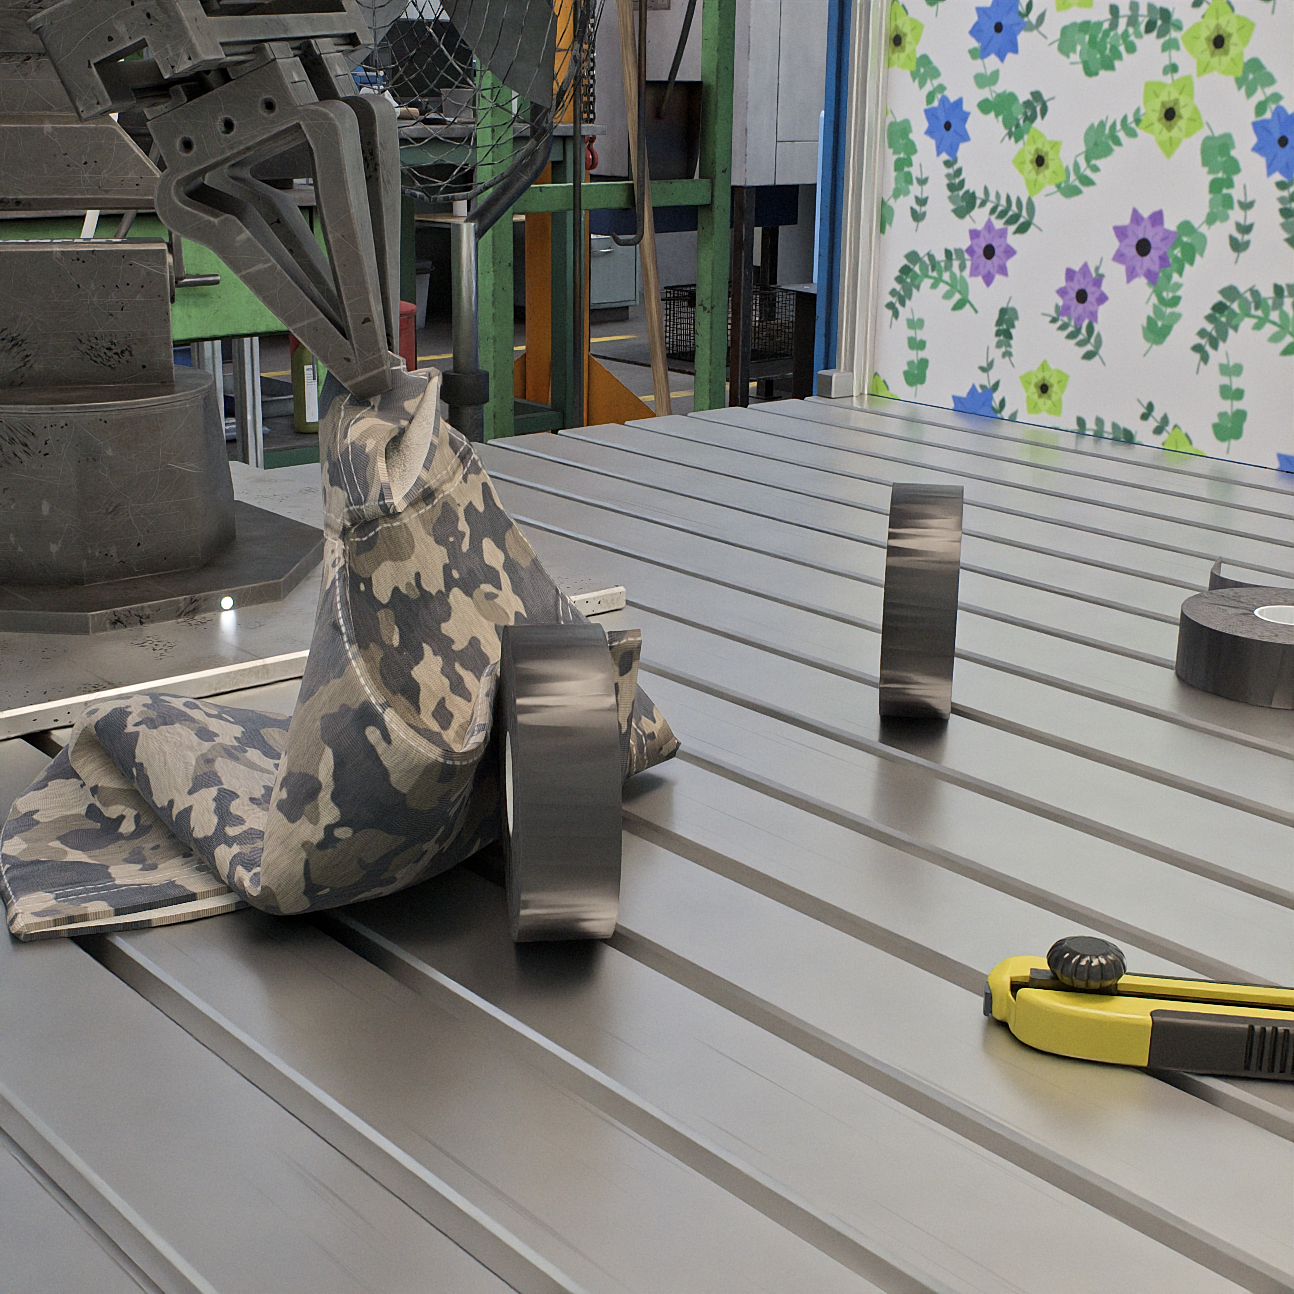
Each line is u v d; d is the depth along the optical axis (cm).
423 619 56.4
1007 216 127.4
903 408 133.8
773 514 102.0
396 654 55.7
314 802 49.9
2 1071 45.0
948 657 66.0
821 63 508.3
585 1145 42.3
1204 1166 41.8
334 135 48.5
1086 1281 37.8
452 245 253.2
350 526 52.4
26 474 77.6
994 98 126.5
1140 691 73.7
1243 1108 44.8
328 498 52.9
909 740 68.0
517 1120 43.2
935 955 51.8
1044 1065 46.0
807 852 58.2
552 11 219.5
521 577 59.7
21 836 57.2
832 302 345.5
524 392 528.4
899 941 52.6
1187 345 118.7
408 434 53.1
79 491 77.8
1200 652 73.8
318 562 86.2
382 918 53.3
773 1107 43.9
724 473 112.5
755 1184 41.4
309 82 49.8
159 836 56.6
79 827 57.9
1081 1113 43.9
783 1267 38.1
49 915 51.9
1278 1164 41.9
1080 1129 43.2
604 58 530.7
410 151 433.5
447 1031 47.1
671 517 100.7
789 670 75.6
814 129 512.1
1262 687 72.0
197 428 81.3
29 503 77.9
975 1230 39.4
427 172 790.6
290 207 53.9
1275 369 114.3
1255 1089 45.0
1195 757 66.7
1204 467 115.6
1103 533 99.4
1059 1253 38.7
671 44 510.4
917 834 59.7
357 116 52.0
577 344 300.4
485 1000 48.7
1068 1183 42.0
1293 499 107.3
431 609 56.6
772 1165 41.6
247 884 51.7
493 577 58.5
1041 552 95.6
